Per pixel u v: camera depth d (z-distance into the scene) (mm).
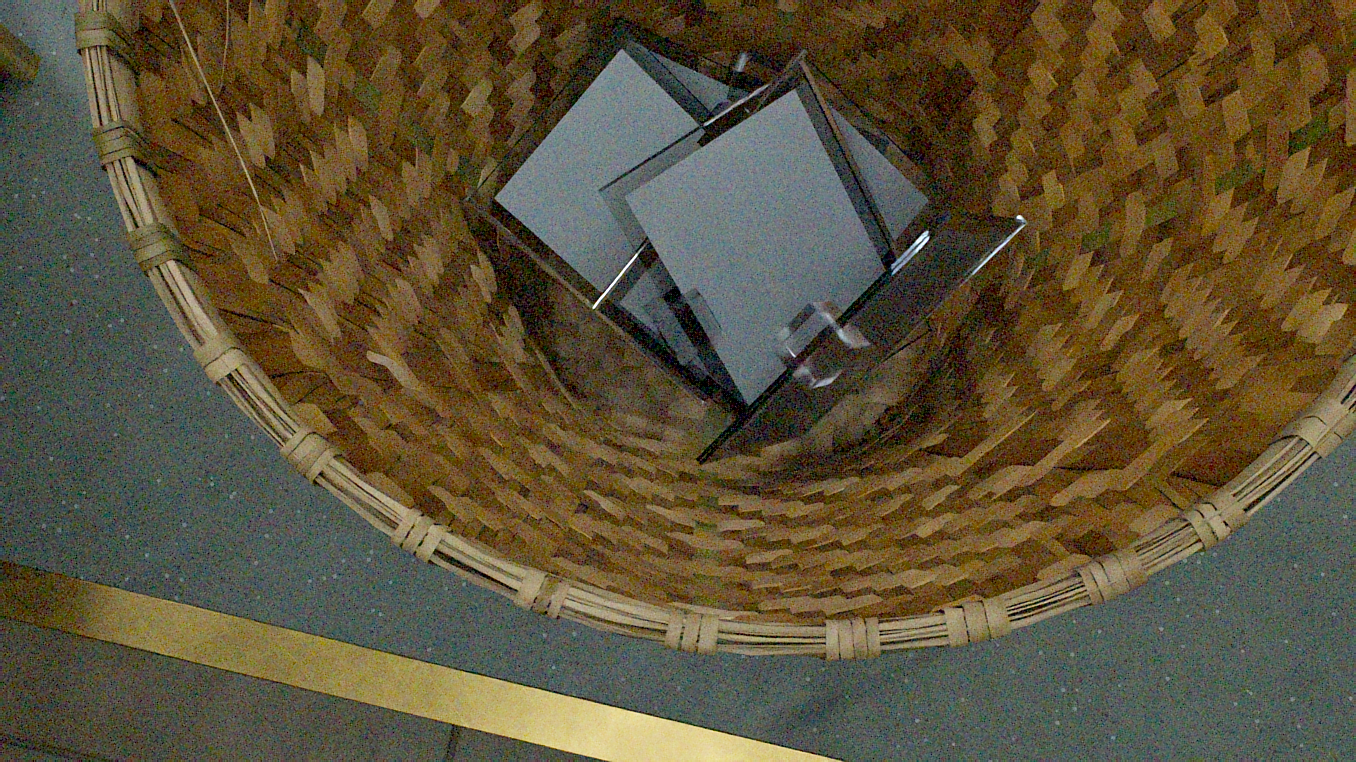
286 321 469
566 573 450
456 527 439
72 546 759
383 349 535
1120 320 589
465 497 469
